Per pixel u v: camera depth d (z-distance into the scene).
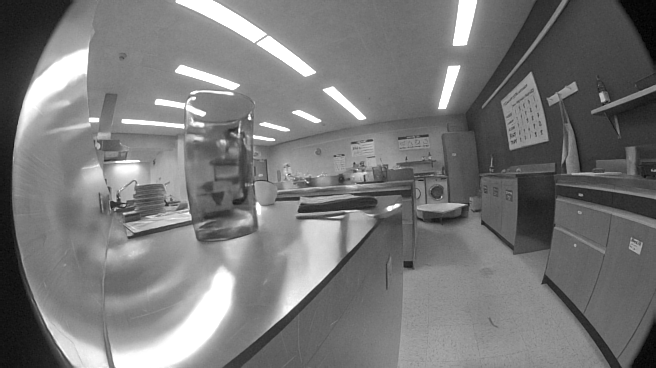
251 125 0.242
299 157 6.979
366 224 0.247
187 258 0.139
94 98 0.799
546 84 1.049
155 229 0.244
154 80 1.437
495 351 0.555
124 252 0.124
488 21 1.139
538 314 0.626
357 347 0.154
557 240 0.770
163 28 0.769
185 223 0.314
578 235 0.549
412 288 1.439
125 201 4.087
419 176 5.006
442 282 1.428
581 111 0.651
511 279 1.127
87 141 0.052
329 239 0.196
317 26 1.542
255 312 0.075
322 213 0.308
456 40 1.672
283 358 0.063
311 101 3.696
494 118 2.793
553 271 0.754
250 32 1.411
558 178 0.763
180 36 1.010
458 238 2.402
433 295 1.273
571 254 0.585
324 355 0.096
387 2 1.199
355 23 1.539
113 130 1.873
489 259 1.591
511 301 0.880
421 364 0.658
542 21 0.604
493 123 2.894
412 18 1.406
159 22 0.666
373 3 1.222
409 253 1.773
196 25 0.985
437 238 2.567
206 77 1.965
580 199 0.543
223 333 0.056
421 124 5.279
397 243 0.439
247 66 2.040
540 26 0.679
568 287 0.536
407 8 1.258
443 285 1.378
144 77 1.255
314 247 0.174
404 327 0.986
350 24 1.554
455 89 3.184
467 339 0.729
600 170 0.409
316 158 6.711
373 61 2.366
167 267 0.112
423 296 1.291
